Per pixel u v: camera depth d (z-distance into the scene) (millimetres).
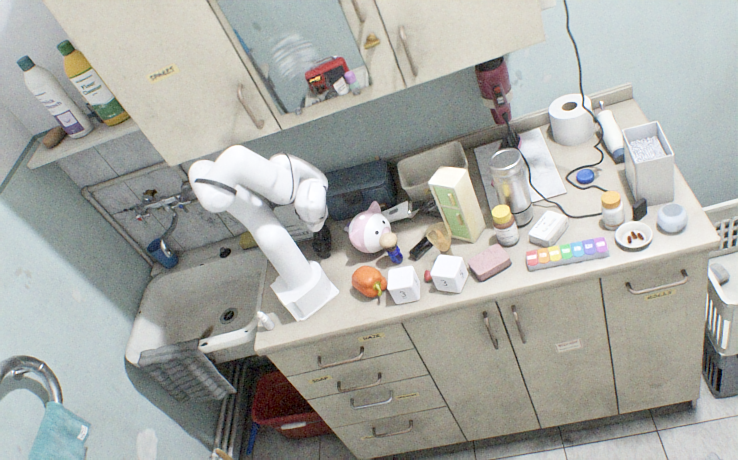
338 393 1773
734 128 1794
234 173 1294
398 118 1759
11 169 1674
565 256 1377
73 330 1741
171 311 2107
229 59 1211
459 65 1224
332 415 1865
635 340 1586
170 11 1139
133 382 1930
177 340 2068
